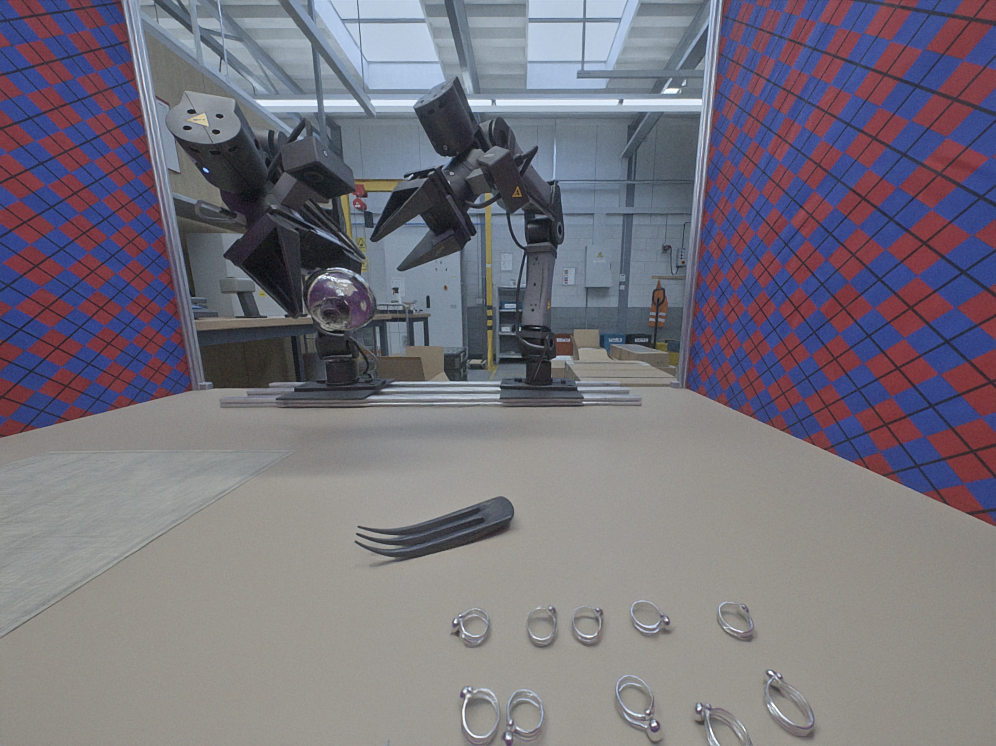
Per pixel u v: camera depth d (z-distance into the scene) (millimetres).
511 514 296
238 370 1835
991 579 244
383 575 248
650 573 250
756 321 604
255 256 326
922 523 309
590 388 769
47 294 565
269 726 158
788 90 533
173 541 284
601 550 274
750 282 619
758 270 599
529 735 149
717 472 406
